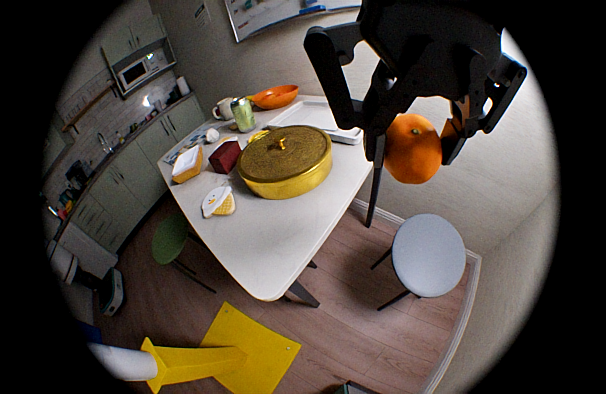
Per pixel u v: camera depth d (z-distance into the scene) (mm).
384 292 739
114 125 1100
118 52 572
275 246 259
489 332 193
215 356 420
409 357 437
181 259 1108
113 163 975
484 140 322
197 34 759
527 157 188
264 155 348
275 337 672
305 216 286
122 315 698
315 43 50
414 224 507
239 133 569
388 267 827
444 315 516
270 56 677
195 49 911
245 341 662
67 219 524
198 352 376
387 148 117
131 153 1133
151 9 629
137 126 1259
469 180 454
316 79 653
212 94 1276
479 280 466
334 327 677
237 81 962
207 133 540
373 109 91
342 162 356
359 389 351
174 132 1484
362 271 855
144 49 839
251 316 780
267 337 675
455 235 423
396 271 427
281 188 298
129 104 1171
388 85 73
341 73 63
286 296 762
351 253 944
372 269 847
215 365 368
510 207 317
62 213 504
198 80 1244
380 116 82
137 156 1205
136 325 661
